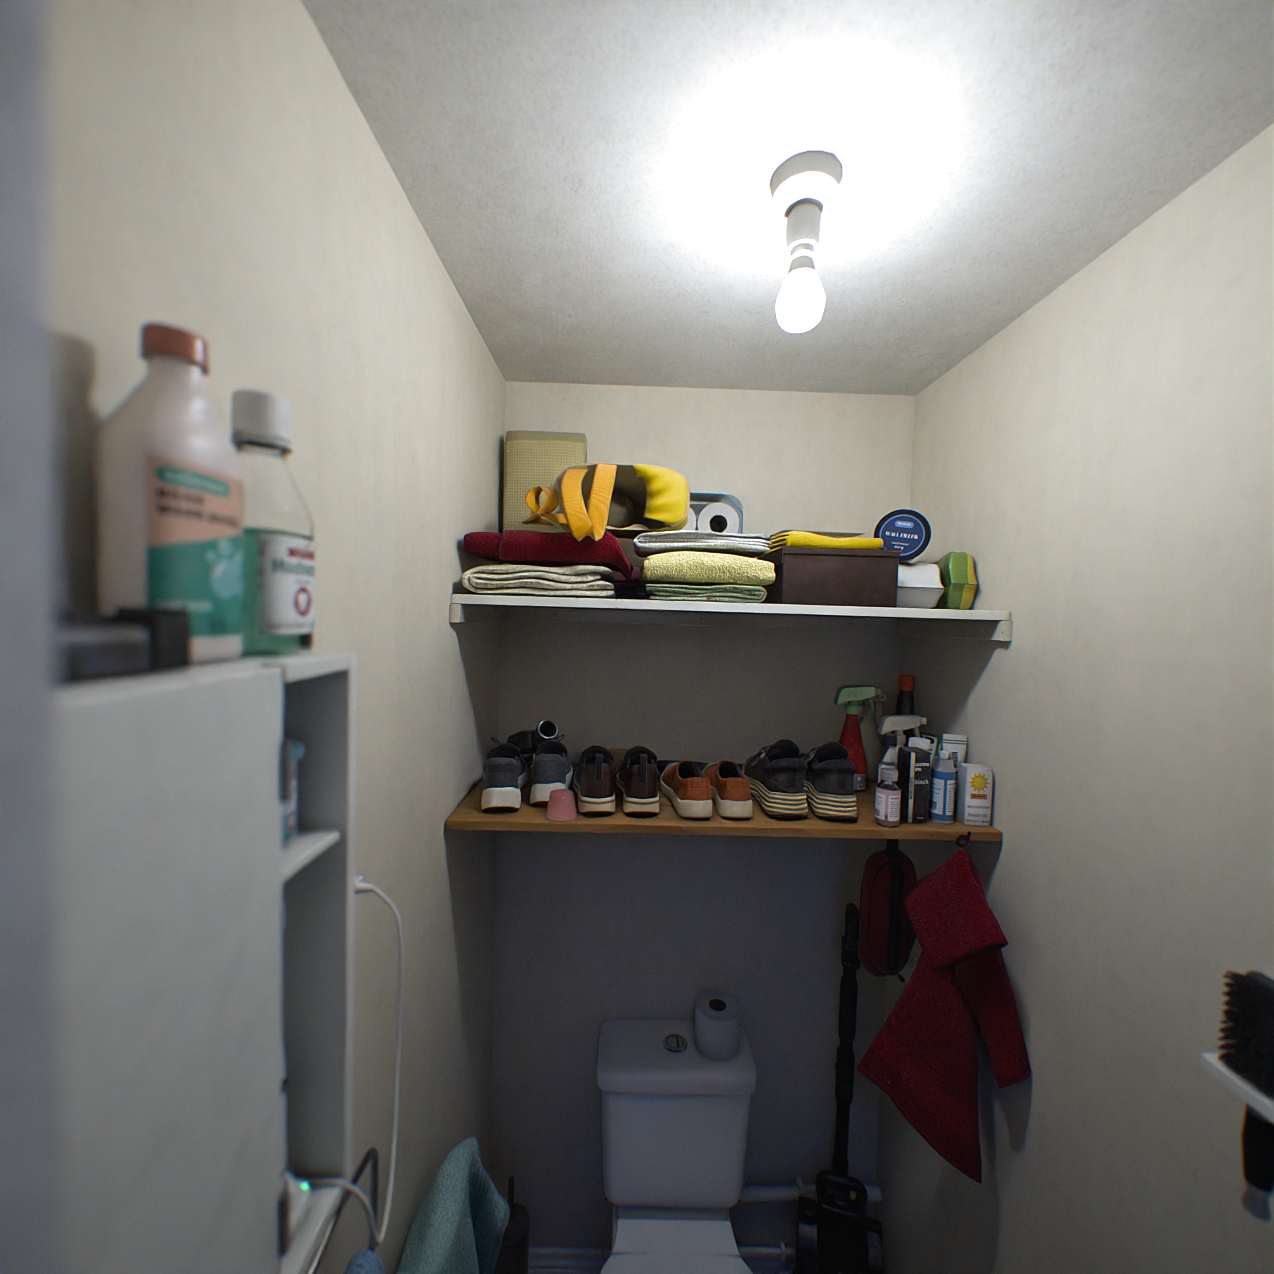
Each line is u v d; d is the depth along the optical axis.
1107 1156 0.780
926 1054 0.980
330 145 0.575
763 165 0.692
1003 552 1.037
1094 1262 0.796
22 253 0.110
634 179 0.721
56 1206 0.123
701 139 0.657
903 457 1.387
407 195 0.761
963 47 0.543
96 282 0.332
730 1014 1.312
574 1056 1.444
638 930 1.432
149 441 0.309
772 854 1.427
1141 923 0.740
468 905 1.180
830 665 1.408
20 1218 0.115
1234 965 0.627
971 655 1.125
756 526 1.391
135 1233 0.262
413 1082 0.891
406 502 0.795
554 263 0.900
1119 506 0.793
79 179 0.320
